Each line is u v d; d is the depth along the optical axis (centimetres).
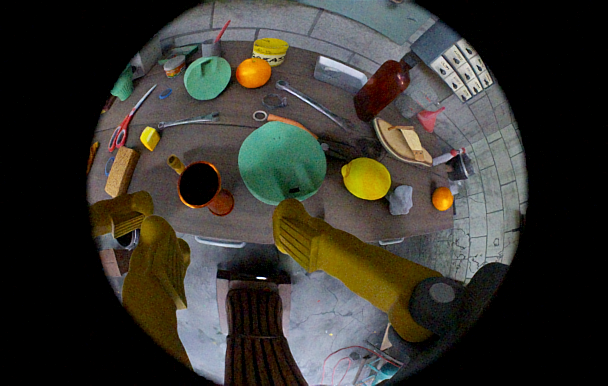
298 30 33.2
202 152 23.0
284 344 38.2
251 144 15.9
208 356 53.0
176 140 21.7
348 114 35.7
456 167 61.3
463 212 86.6
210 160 23.3
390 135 36.2
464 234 81.5
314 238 6.6
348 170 26.1
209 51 22.8
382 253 5.4
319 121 32.1
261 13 24.2
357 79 42.4
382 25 25.2
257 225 23.4
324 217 27.2
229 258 90.5
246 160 15.4
